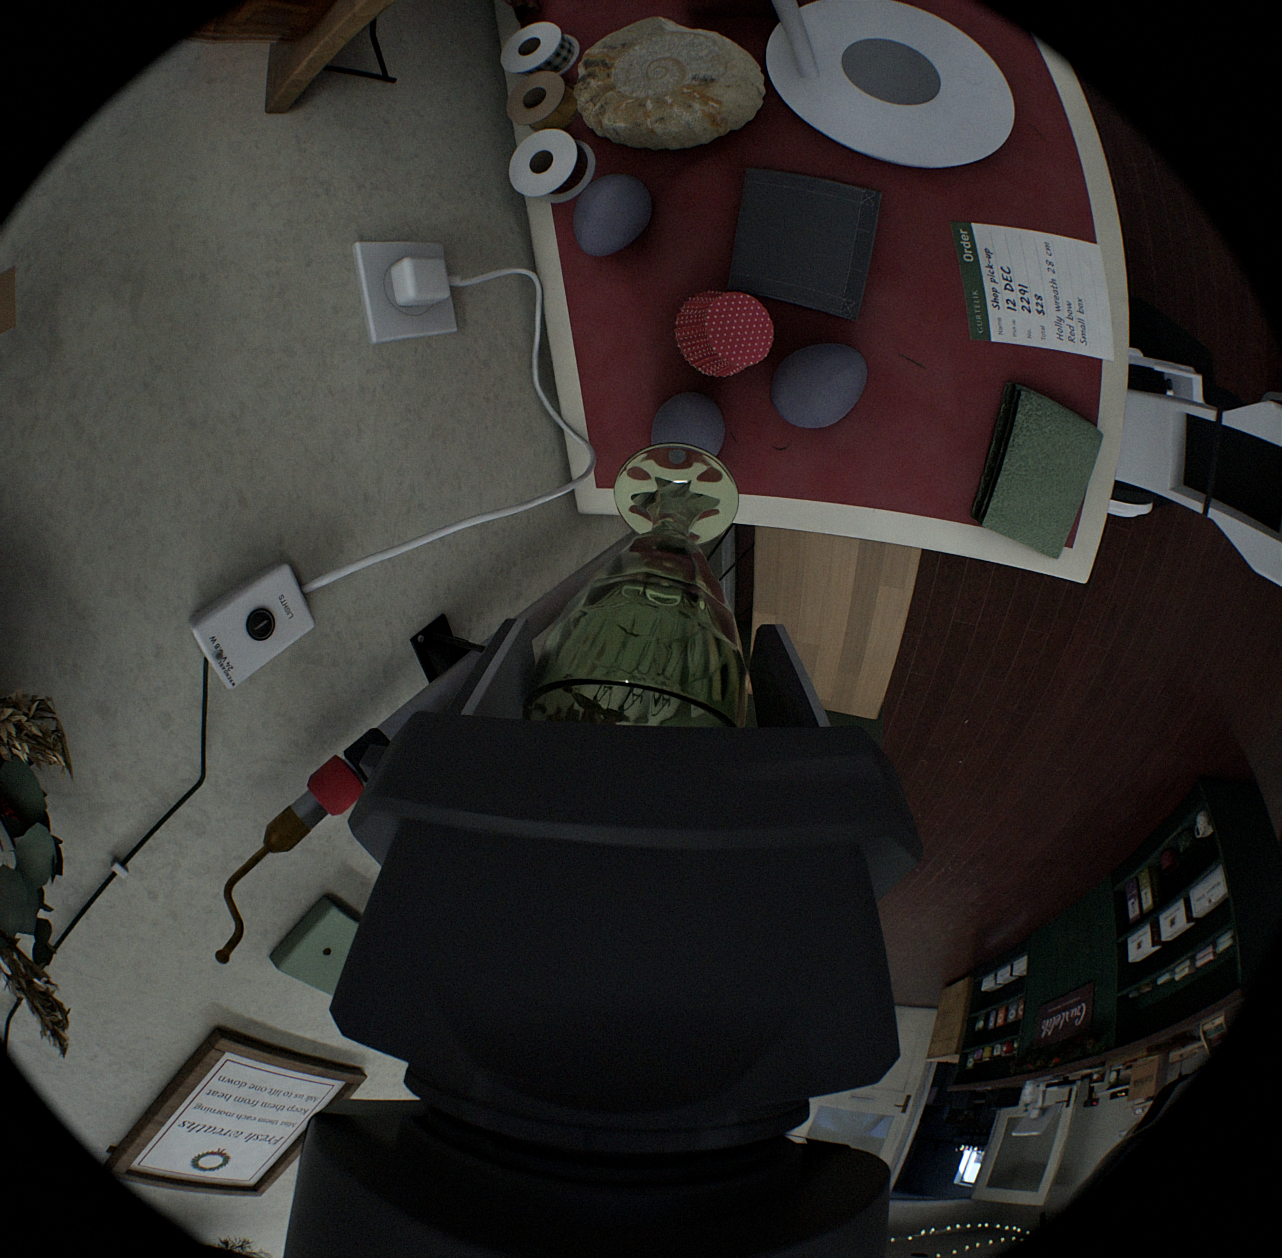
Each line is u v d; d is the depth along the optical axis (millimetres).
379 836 74
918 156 120
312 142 116
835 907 50
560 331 353
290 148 108
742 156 189
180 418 141
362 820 71
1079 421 166
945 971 1888
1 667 64
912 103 89
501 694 120
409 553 314
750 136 174
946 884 1465
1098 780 839
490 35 140
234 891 196
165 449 139
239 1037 164
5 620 66
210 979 161
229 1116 115
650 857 61
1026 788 1035
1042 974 1035
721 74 120
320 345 203
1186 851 487
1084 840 949
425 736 79
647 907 54
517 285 334
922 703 1128
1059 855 1048
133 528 133
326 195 152
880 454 289
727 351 250
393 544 300
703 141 178
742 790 67
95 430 97
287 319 176
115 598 129
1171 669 551
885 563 582
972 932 1551
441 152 201
